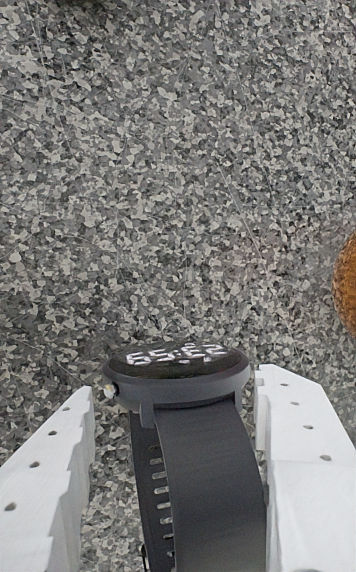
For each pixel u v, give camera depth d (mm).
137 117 142
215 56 150
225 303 155
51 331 137
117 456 145
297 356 166
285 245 162
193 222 150
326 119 165
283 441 71
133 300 144
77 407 88
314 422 78
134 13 140
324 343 169
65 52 134
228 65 151
